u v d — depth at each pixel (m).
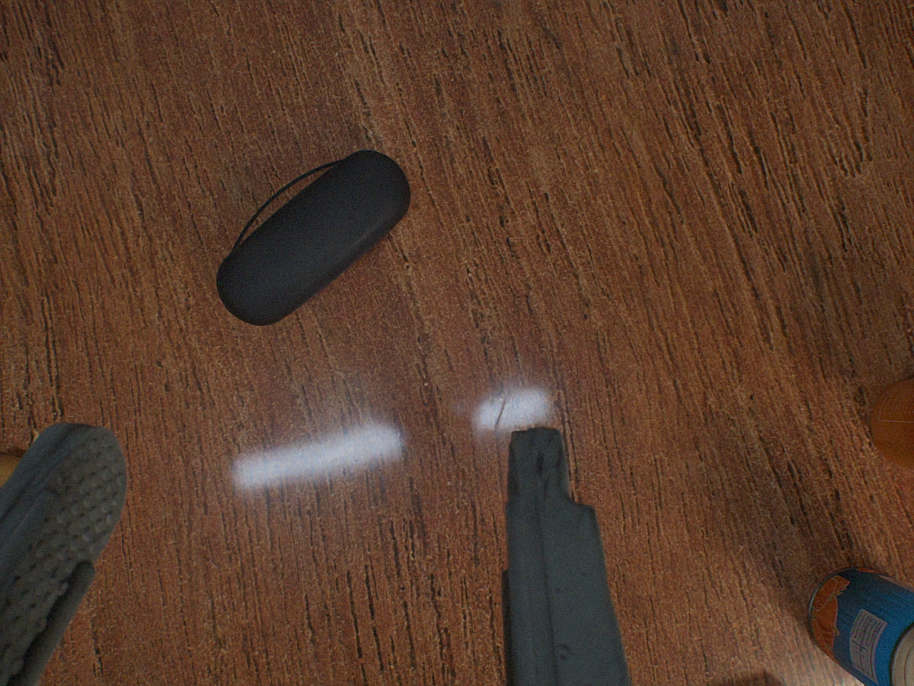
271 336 0.497
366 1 0.507
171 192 0.501
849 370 0.494
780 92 0.503
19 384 0.496
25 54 0.506
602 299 0.497
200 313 0.498
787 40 0.504
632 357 0.495
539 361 0.495
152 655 0.488
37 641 0.128
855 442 0.492
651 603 0.488
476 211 0.500
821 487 0.491
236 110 0.504
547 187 0.500
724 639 0.487
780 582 0.488
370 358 0.496
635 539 0.490
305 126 0.503
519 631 0.106
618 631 0.105
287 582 0.490
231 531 0.492
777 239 0.498
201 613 0.489
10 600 0.122
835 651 0.452
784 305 0.496
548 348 0.496
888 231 0.498
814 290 0.497
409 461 0.493
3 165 0.503
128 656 0.488
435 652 0.488
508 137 0.502
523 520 0.125
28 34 0.507
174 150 0.503
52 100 0.505
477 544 0.490
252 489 0.493
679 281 0.497
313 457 0.493
